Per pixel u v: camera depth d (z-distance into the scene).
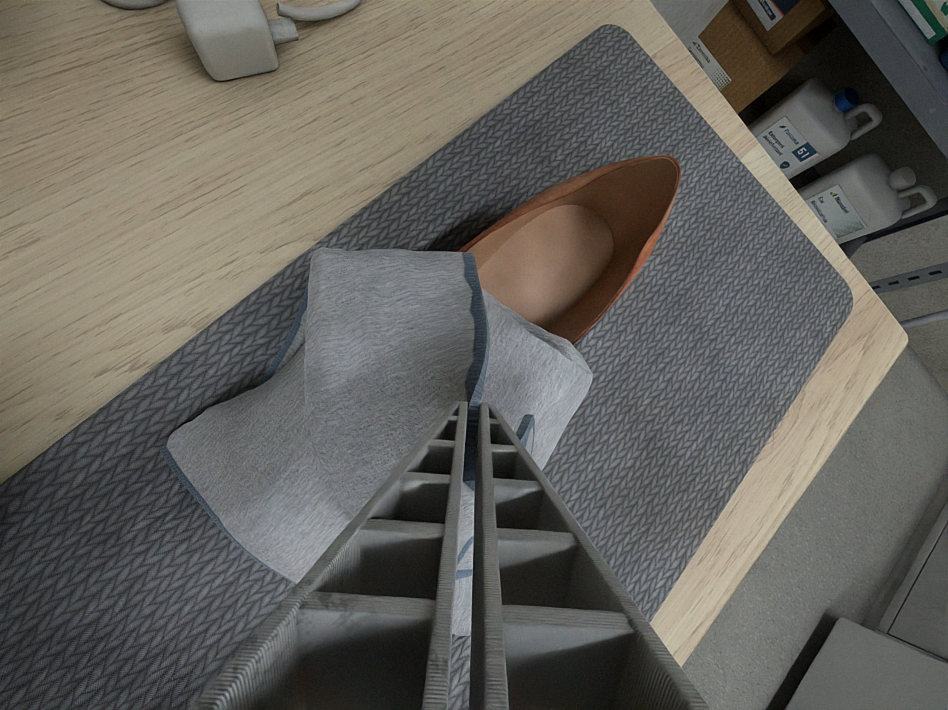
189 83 0.228
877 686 0.950
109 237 0.207
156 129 0.220
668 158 0.178
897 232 1.233
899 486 1.298
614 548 0.243
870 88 1.079
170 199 0.216
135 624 0.183
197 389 0.203
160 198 0.215
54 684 0.173
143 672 0.181
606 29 0.304
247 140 0.231
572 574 0.062
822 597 1.163
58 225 0.202
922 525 1.282
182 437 0.189
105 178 0.210
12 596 0.174
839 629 1.090
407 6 0.269
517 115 0.273
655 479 0.257
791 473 0.287
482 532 0.062
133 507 0.189
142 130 0.218
